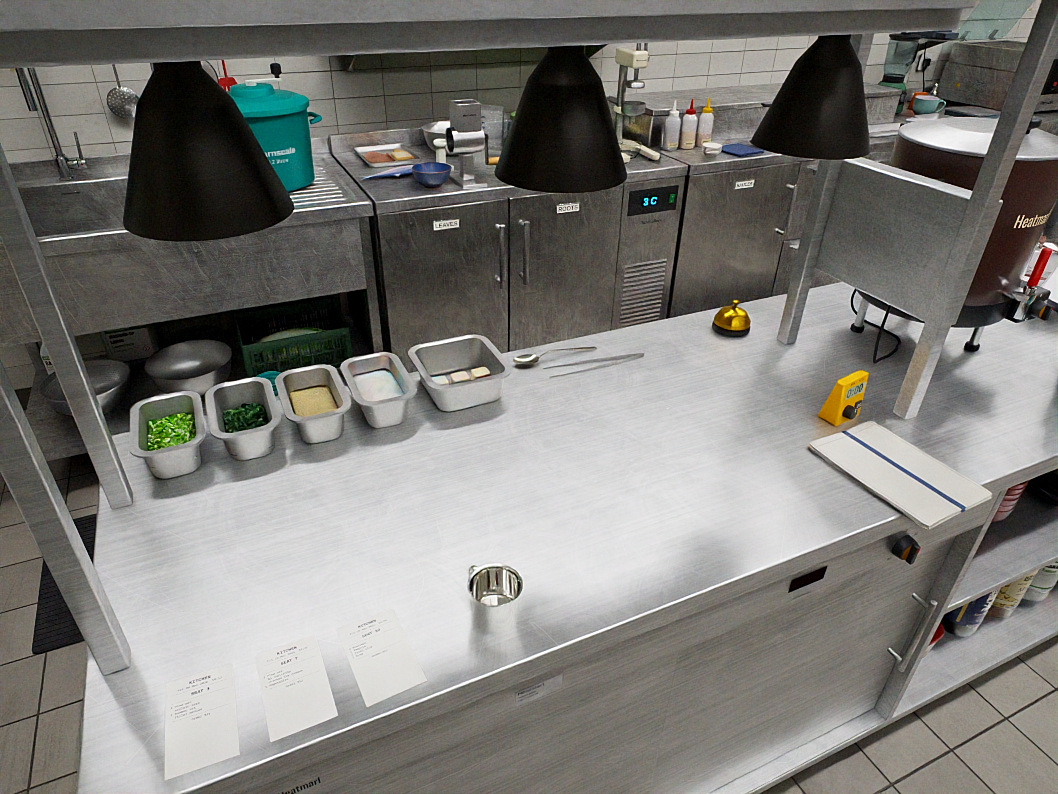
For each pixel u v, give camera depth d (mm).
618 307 2967
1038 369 1437
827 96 984
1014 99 991
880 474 1128
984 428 1255
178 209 686
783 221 3111
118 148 2523
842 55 976
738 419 1268
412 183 2483
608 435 1221
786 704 1349
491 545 993
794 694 1341
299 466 1136
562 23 630
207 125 680
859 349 1497
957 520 1178
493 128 3043
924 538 1158
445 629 870
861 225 1303
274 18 524
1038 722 1751
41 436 2359
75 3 472
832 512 1062
